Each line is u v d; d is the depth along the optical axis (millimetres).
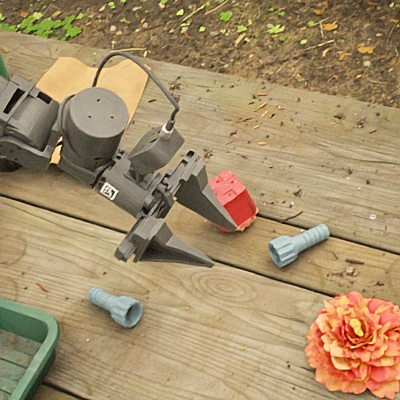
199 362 1040
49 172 1284
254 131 1247
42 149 967
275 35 2566
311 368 1005
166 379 1036
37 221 1231
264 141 1232
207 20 2671
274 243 1078
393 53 2420
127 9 2787
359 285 1058
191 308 1089
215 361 1037
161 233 940
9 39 1497
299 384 996
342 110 1236
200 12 2696
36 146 956
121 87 1340
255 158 1216
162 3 2762
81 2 2860
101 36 2732
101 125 911
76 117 906
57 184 1266
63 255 1184
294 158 1201
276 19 2608
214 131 1264
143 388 1035
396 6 2529
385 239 1090
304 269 1088
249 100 1287
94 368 1066
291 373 1006
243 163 1215
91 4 2842
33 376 1015
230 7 2680
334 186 1157
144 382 1040
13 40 1493
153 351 1063
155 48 2643
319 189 1159
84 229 1204
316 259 1094
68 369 1073
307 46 2510
